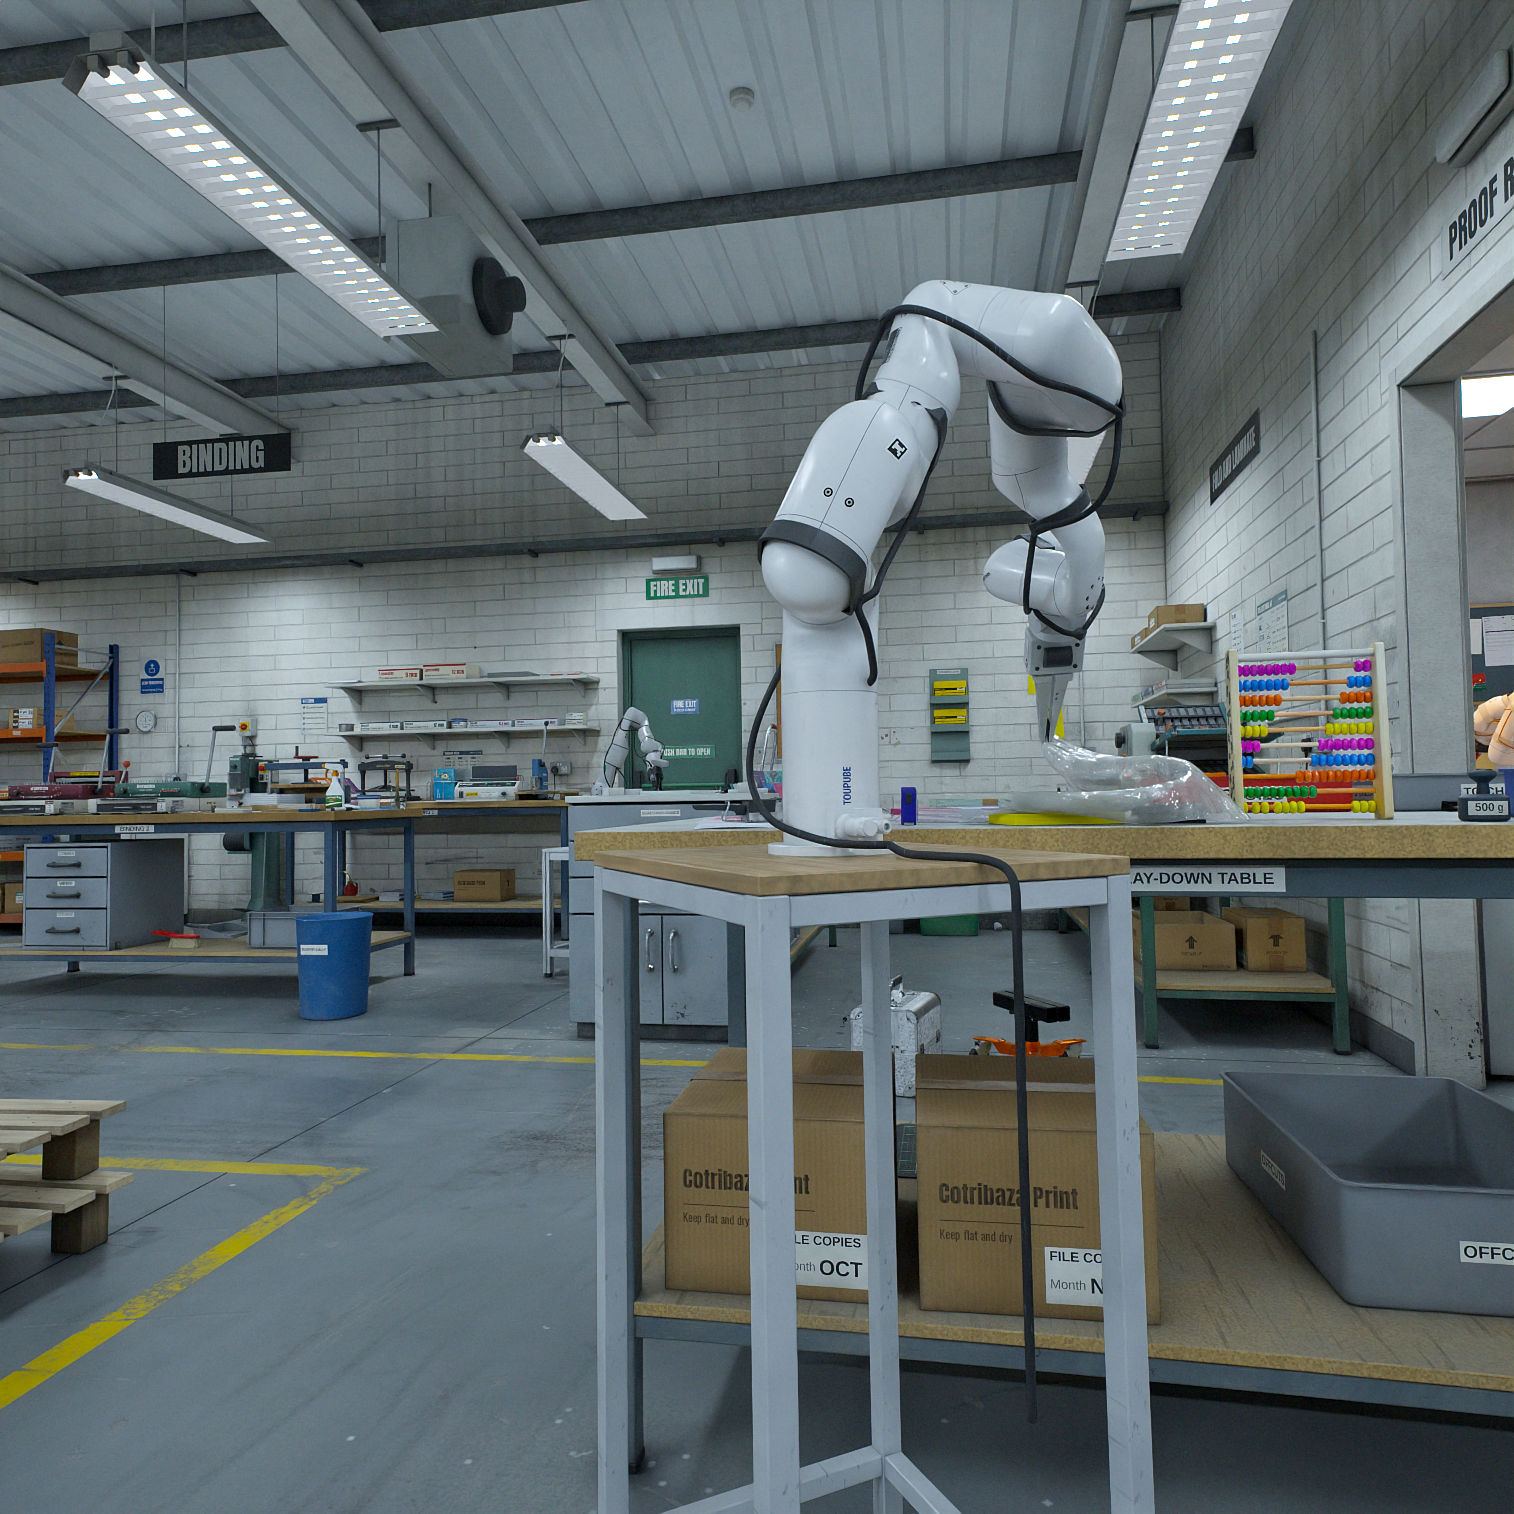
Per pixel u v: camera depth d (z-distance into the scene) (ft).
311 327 21.547
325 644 25.658
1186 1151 6.538
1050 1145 4.527
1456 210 9.501
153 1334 6.000
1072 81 14.619
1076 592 4.123
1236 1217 5.540
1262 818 5.083
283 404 25.677
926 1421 5.024
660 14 13.126
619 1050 3.699
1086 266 16.840
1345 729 4.818
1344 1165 6.246
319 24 11.884
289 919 16.105
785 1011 2.551
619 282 19.806
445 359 15.178
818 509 3.057
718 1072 5.488
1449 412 10.600
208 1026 14.130
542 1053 12.257
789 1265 2.527
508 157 16.117
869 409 3.058
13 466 27.435
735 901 2.665
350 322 21.336
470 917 24.726
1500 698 13.240
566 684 24.498
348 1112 10.105
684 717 24.521
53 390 24.992
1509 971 10.651
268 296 20.228
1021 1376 5.394
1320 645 12.908
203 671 26.238
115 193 16.845
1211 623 18.100
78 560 26.994
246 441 18.436
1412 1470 4.665
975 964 18.024
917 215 17.698
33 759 27.027
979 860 2.800
